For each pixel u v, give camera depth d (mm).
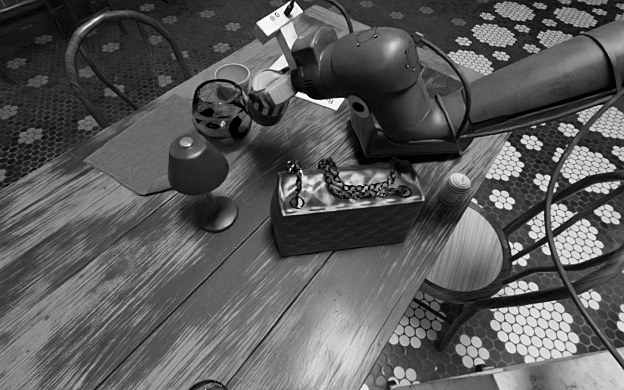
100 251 659
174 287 621
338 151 838
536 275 1452
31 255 650
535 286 1422
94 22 917
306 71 482
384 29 399
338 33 1180
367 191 544
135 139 840
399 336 1285
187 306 601
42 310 590
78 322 580
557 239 1562
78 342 561
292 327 586
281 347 566
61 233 680
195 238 683
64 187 747
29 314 585
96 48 2367
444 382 717
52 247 661
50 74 2176
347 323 593
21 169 1707
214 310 599
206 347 562
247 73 924
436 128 469
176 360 549
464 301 924
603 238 1572
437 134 472
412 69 404
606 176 757
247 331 579
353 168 573
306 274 644
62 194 736
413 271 655
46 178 760
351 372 547
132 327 578
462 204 754
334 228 579
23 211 707
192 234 688
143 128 864
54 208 714
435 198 762
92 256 653
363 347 570
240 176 782
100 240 673
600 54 362
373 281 640
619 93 312
